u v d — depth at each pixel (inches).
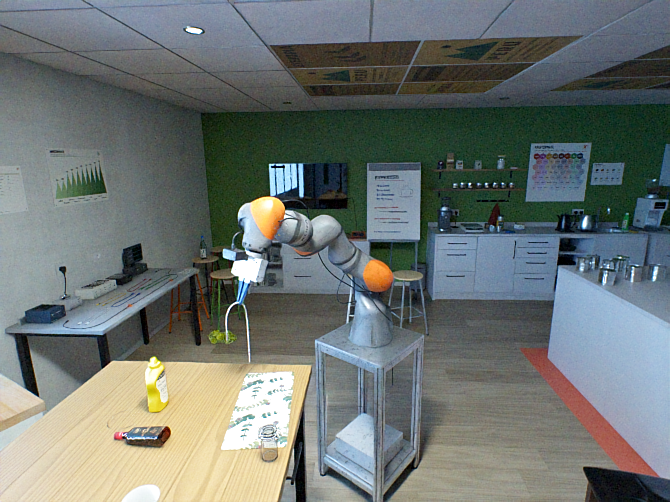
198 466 42.87
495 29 79.79
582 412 108.06
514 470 88.10
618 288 106.33
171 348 148.04
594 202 203.14
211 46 89.33
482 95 160.76
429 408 110.50
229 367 63.59
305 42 87.18
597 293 108.80
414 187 192.76
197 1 64.50
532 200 204.71
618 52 97.97
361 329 77.25
